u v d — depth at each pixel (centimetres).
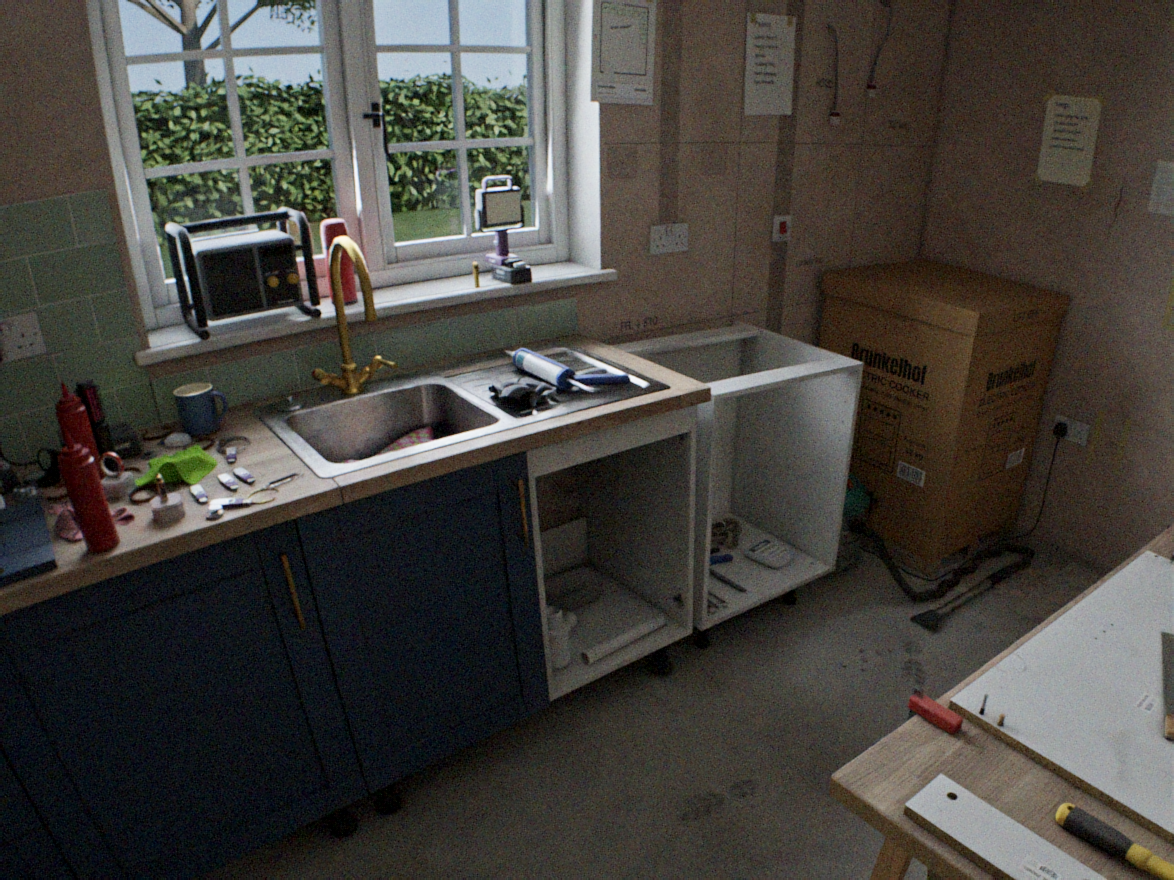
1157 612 146.4
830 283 296.0
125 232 160.7
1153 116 253.6
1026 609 298.0
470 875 186.2
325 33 173.2
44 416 151.3
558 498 261.7
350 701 170.9
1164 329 277.5
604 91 211.5
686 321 267.5
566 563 268.3
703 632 263.3
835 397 258.6
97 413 141.7
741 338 279.0
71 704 129.4
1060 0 259.3
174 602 136.7
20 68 122.7
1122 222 274.4
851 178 291.4
